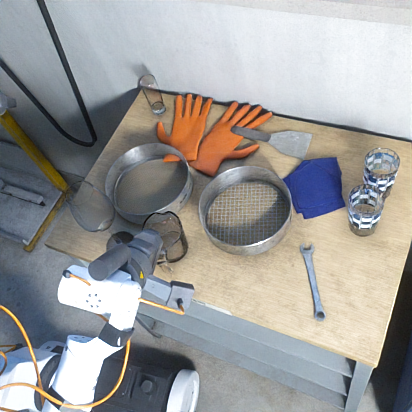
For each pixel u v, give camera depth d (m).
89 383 0.758
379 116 1.121
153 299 1.328
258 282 1.018
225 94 1.281
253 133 1.199
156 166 1.214
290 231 1.064
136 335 1.920
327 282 0.990
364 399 1.653
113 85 1.464
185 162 1.151
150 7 1.122
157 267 1.081
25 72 1.615
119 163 1.198
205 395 1.756
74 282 0.772
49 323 2.019
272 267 1.029
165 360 1.848
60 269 2.142
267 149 1.189
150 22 1.165
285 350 1.193
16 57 1.556
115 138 1.302
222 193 1.148
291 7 0.949
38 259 2.190
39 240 2.242
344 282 0.983
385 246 1.006
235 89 1.247
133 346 1.900
